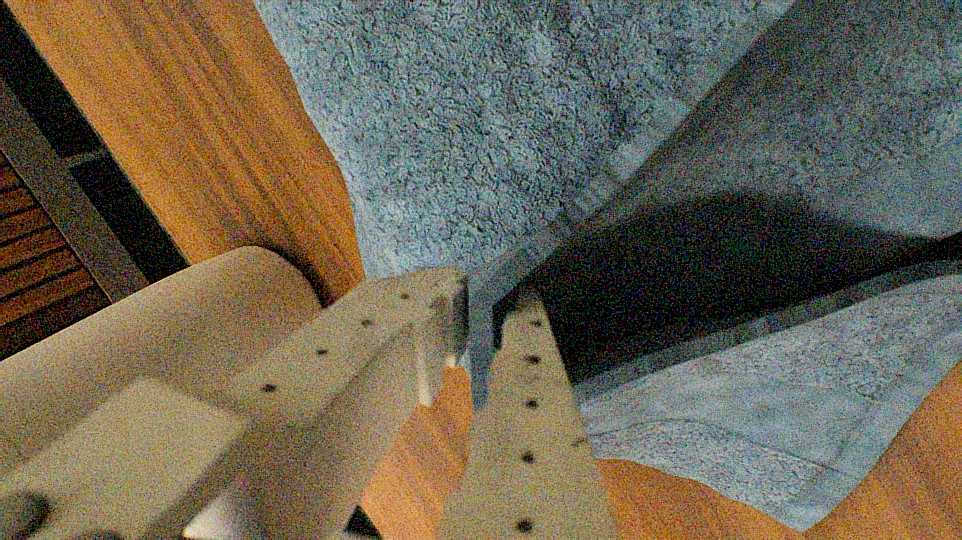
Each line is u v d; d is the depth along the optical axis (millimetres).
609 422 192
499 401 87
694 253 149
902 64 127
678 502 252
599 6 158
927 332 166
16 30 1828
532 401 88
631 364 118
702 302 159
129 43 311
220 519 78
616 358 121
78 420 225
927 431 187
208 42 280
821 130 133
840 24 115
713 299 159
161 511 59
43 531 57
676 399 196
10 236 1560
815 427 194
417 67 163
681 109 102
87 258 1661
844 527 217
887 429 188
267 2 171
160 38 297
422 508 357
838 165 138
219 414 69
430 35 161
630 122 165
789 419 194
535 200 169
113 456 64
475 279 109
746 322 127
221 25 271
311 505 83
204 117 306
